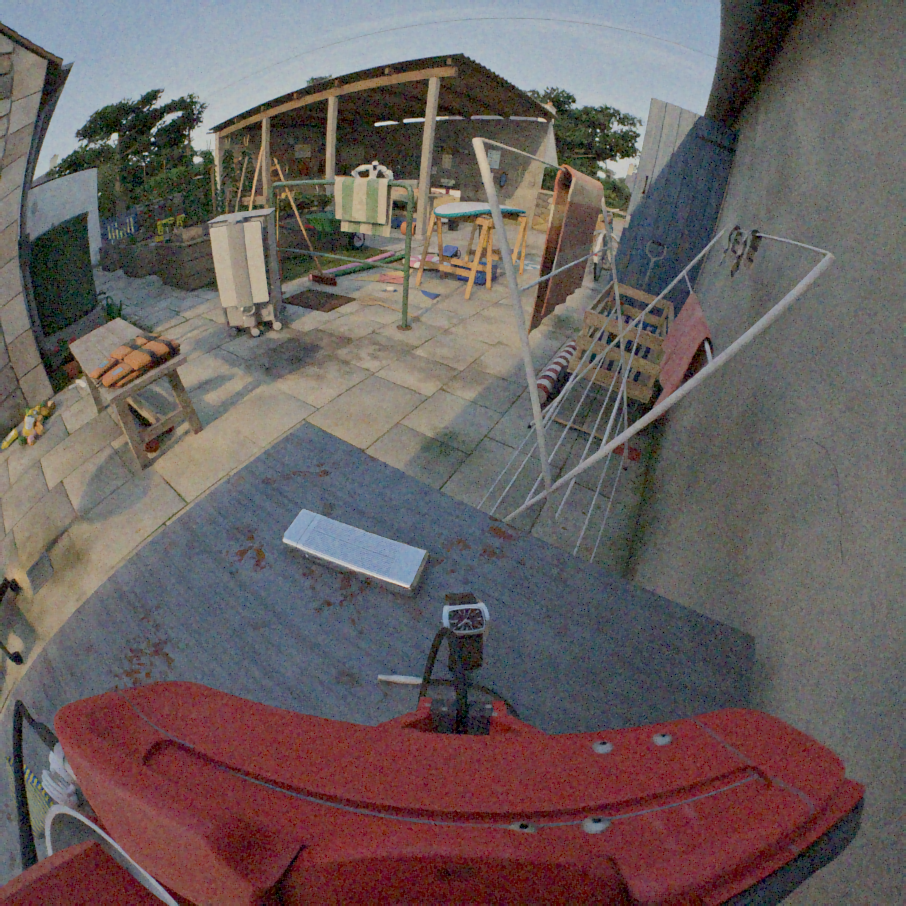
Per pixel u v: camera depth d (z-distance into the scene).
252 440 1.612
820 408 0.413
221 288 2.054
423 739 0.084
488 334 2.729
